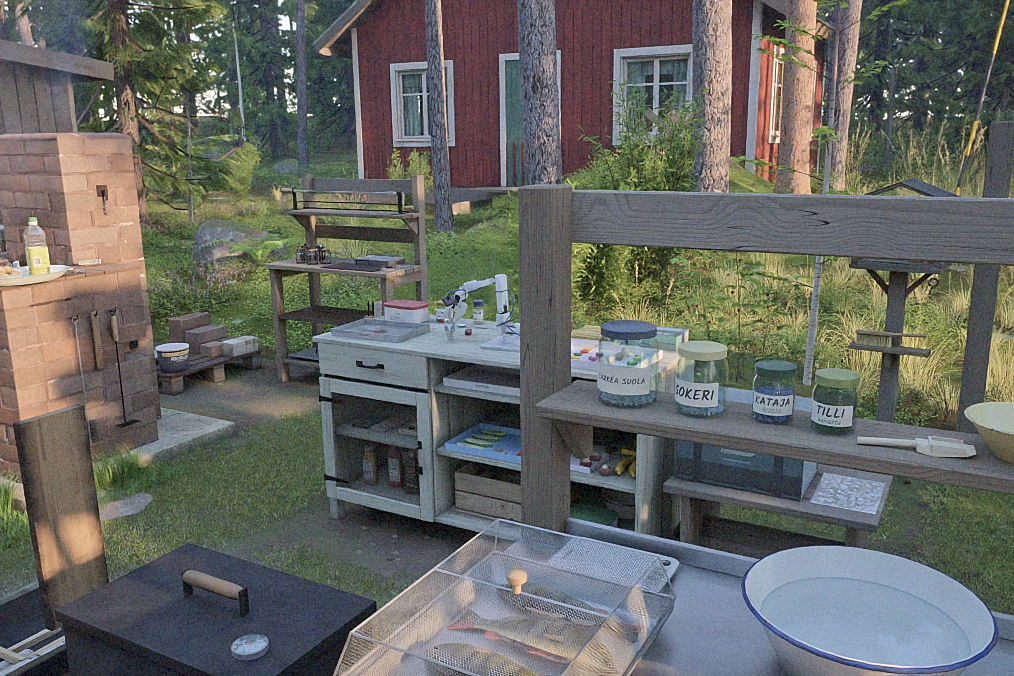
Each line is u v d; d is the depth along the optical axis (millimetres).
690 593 1384
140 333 4327
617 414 1360
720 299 4343
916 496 3828
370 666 1062
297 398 5399
